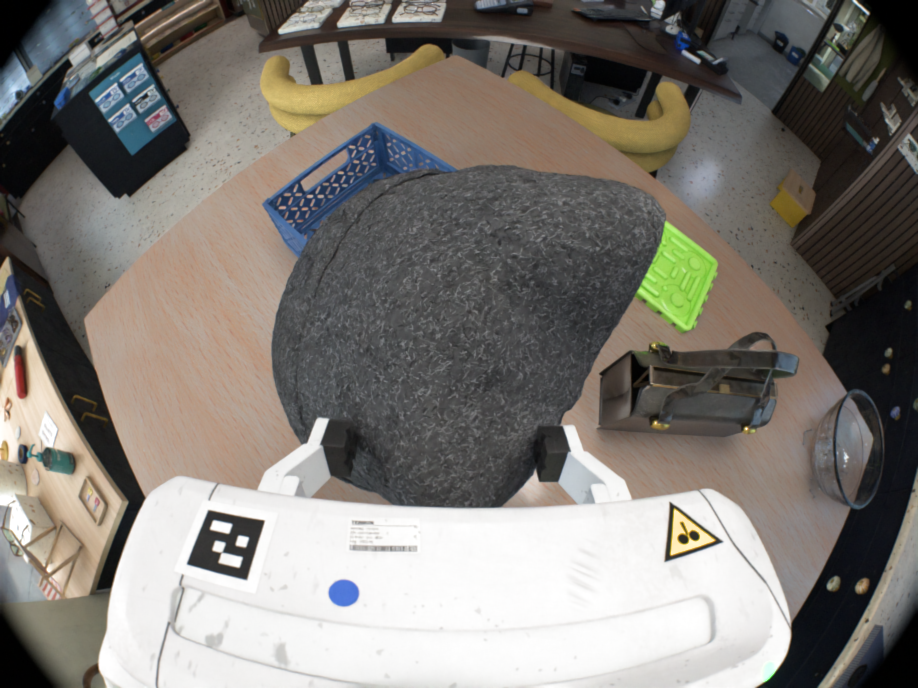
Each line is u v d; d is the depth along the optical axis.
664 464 0.547
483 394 0.145
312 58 1.407
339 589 0.079
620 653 0.066
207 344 0.602
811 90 1.755
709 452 0.551
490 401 0.146
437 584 0.083
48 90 1.460
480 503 0.138
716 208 1.758
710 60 1.080
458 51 1.808
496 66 2.127
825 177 1.699
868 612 0.303
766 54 2.965
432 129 0.783
